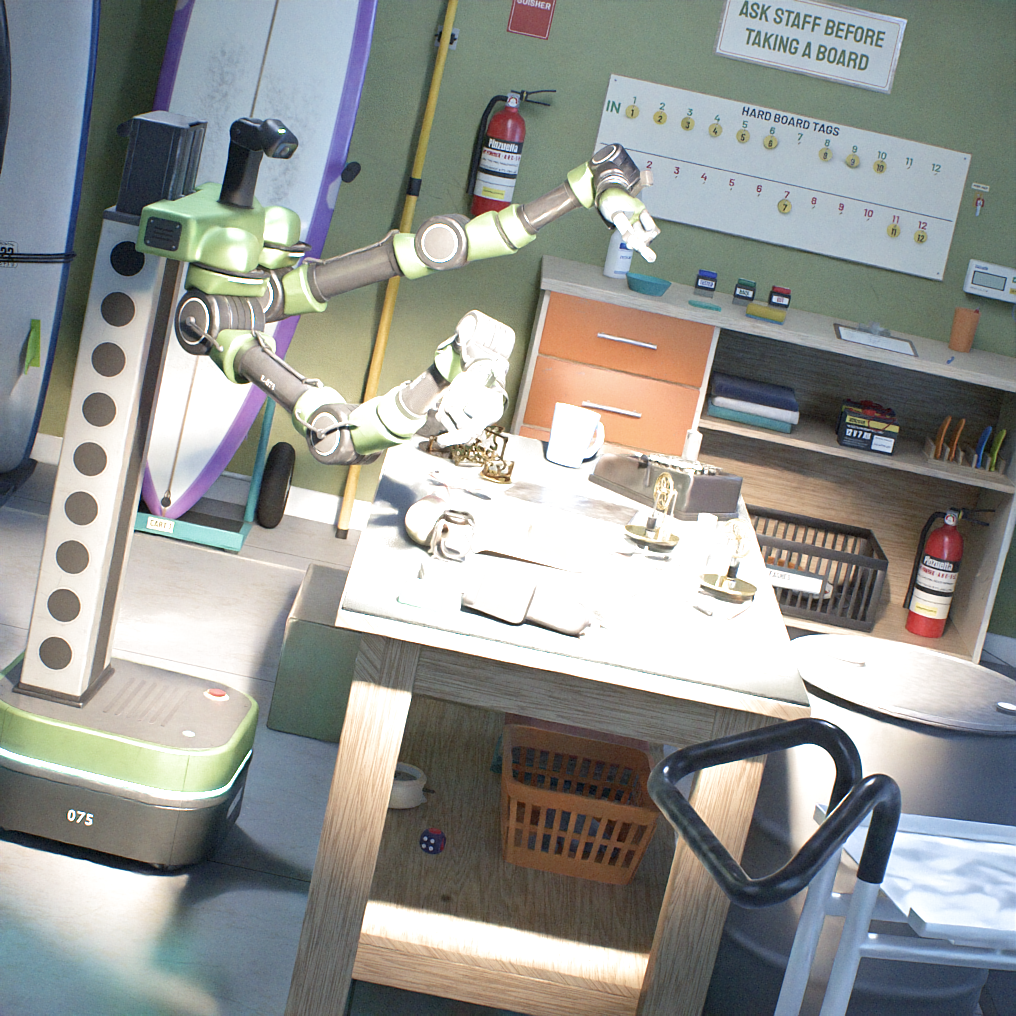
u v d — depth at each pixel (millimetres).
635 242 4639
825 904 2871
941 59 7504
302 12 7142
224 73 7160
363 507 7805
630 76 7519
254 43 7150
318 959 4031
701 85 7534
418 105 7560
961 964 2802
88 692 4947
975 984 4416
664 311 7155
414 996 4575
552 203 4835
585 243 7639
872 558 7340
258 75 7159
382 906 4239
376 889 4306
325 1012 4050
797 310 7638
